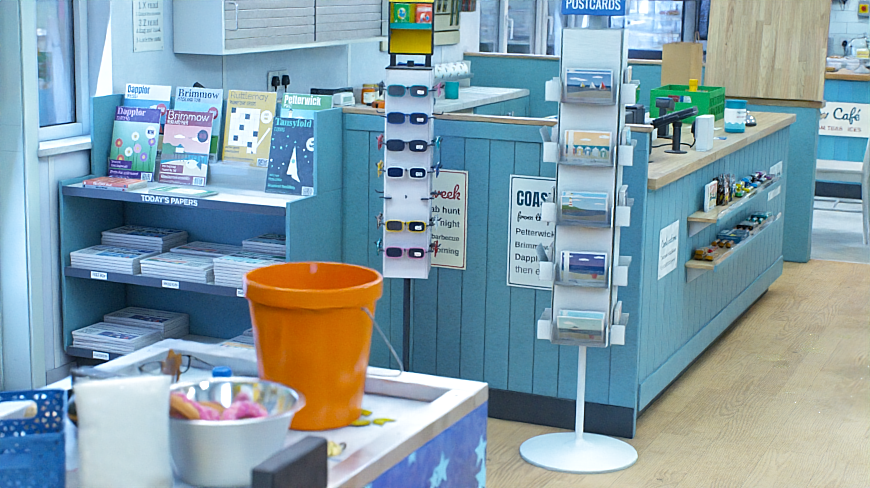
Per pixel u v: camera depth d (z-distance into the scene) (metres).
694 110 5.622
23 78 5.240
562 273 4.718
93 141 5.604
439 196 5.263
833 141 10.679
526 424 5.253
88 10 5.729
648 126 4.910
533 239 5.143
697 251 5.638
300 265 2.850
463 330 5.317
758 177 6.578
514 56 8.846
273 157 5.385
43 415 2.536
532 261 5.158
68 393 2.819
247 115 5.500
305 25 6.653
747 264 6.702
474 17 9.095
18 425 2.528
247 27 6.190
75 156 5.573
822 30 8.047
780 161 7.224
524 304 5.202
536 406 5.241
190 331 5.794
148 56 5.949
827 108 10.645
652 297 5.174
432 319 5.361
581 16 11.178
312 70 7.235
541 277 4.765
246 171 5.565
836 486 4.677
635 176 4.957
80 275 5.481
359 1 7.178
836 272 8.040
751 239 6.090
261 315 2.667
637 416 5.344
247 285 2.673
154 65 5.994
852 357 6.259
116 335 5.516
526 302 5.198
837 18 12.719
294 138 5.356
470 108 8.016
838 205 10.375
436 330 5.364
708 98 6.721
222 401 2.561
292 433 2.686
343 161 5.406
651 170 5.166
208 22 6.015
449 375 5.371
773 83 8.161
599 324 4.689
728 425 5.287
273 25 6.387
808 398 5.642
